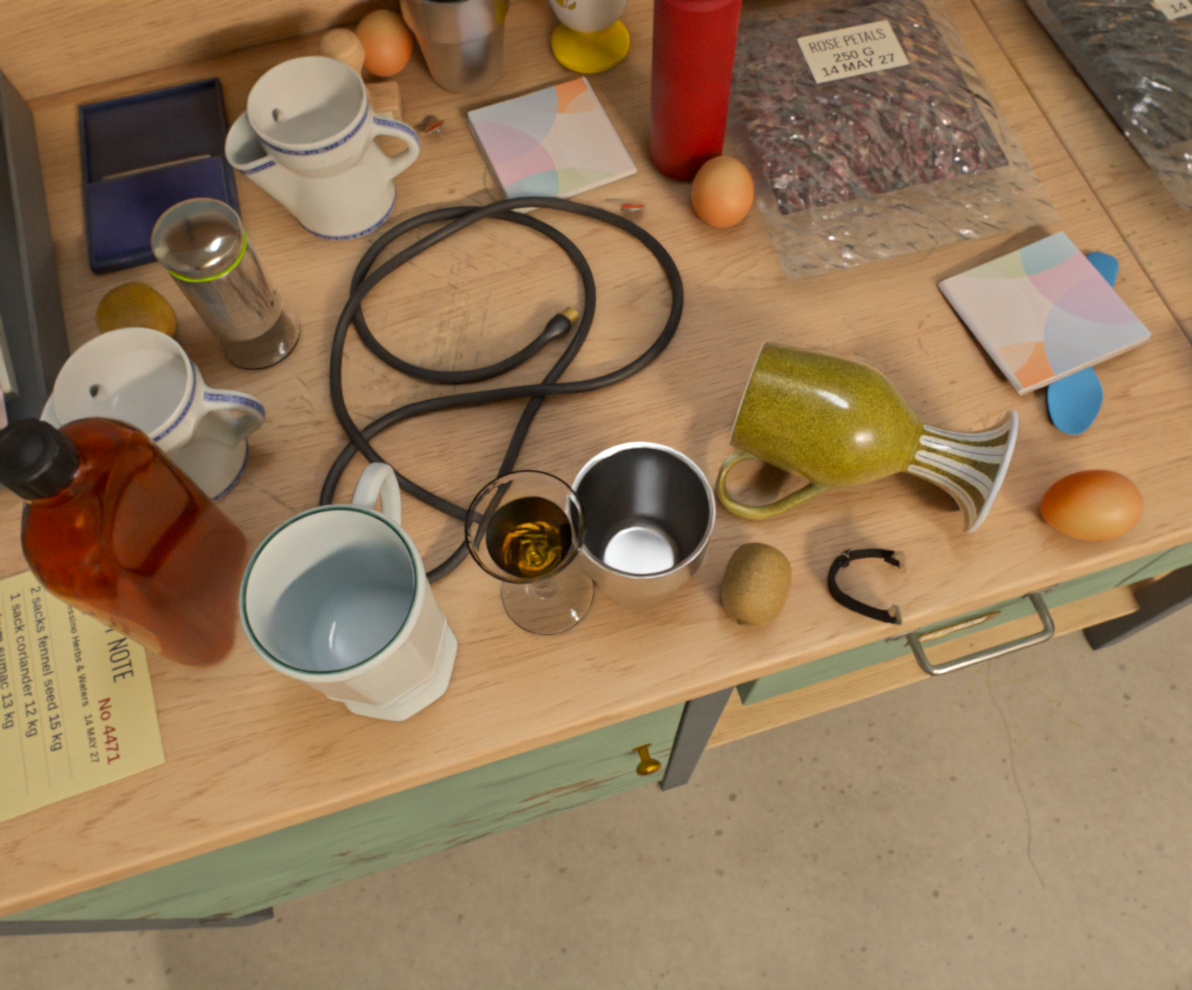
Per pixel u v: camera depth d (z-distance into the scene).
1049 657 1.474
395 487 0.529
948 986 1.305
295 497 0.641
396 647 0.459
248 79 0.786
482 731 0.580
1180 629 1.487
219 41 0.785
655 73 0.659
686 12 0.596
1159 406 0.655
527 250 0.715
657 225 0.721
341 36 0.699
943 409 0.657
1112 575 0.751
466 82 0.761
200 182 0.729
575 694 0.587
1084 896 1.344
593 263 0.709
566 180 0.730
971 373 0.667
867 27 0.730
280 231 0.726
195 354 0.686
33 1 0.712
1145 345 0.673
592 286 0.692
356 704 0.577
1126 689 1.453
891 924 1.335
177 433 0.566
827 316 0.687
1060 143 0.744
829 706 1.286
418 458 0.651
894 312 0.688
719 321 0.688
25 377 0.677
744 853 1.375
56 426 0.603
